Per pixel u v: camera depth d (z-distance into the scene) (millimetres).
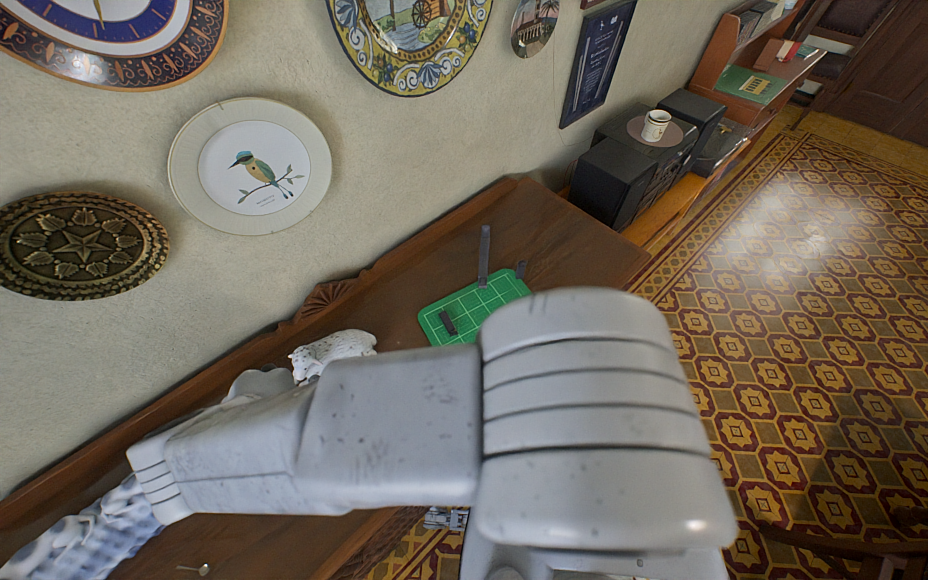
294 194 674
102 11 380
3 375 541
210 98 508
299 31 532
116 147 471
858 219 2295
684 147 1205
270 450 183
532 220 1095
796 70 1850
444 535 1362
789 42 1867
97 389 658
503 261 1002
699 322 1878
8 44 342
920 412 1593
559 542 105
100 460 707
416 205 959
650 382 125
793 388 1666
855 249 2149
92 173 470
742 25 1569
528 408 128
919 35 2460
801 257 2121
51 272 499
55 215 465
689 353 1777
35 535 647
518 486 116
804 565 1290
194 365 776
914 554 895
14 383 558
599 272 973
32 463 659
